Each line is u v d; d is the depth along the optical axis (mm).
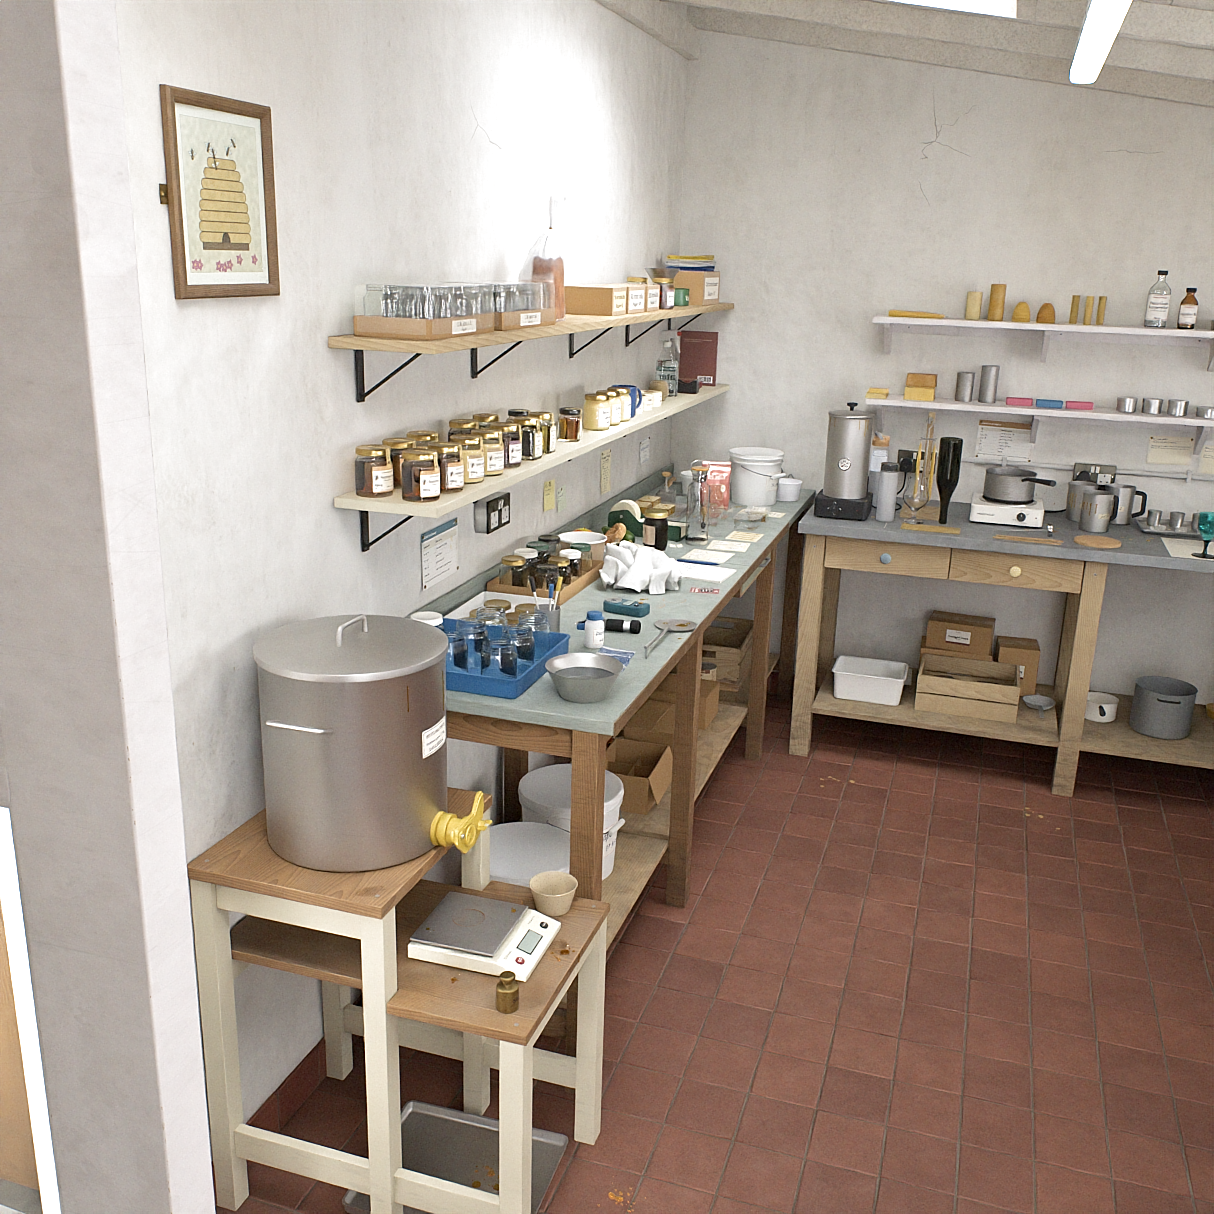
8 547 705
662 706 4012
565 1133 2504
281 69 2081
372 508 2383
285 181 2130
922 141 4329
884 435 4649
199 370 1961
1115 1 2372
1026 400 4343
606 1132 2511
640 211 4157
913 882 3564
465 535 3056
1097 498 4129
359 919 2004
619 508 3896
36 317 654
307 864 2067
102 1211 840
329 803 2022
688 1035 2831
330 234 2291
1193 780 4339
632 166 4014
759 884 3529
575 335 3668
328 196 2268
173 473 1928
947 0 3214
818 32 4288
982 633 4537
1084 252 4263
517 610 3004
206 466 2007
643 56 3992
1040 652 4503
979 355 4463
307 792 2025
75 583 695
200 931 2109
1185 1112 2624
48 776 744
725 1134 2515
